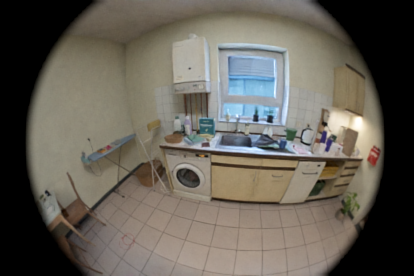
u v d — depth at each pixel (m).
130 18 0.715
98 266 0.357
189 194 1.551
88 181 1.102
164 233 1.045
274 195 1.206
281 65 1.192
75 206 0.661
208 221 1.233
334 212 0.783
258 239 0.913
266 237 0.911
